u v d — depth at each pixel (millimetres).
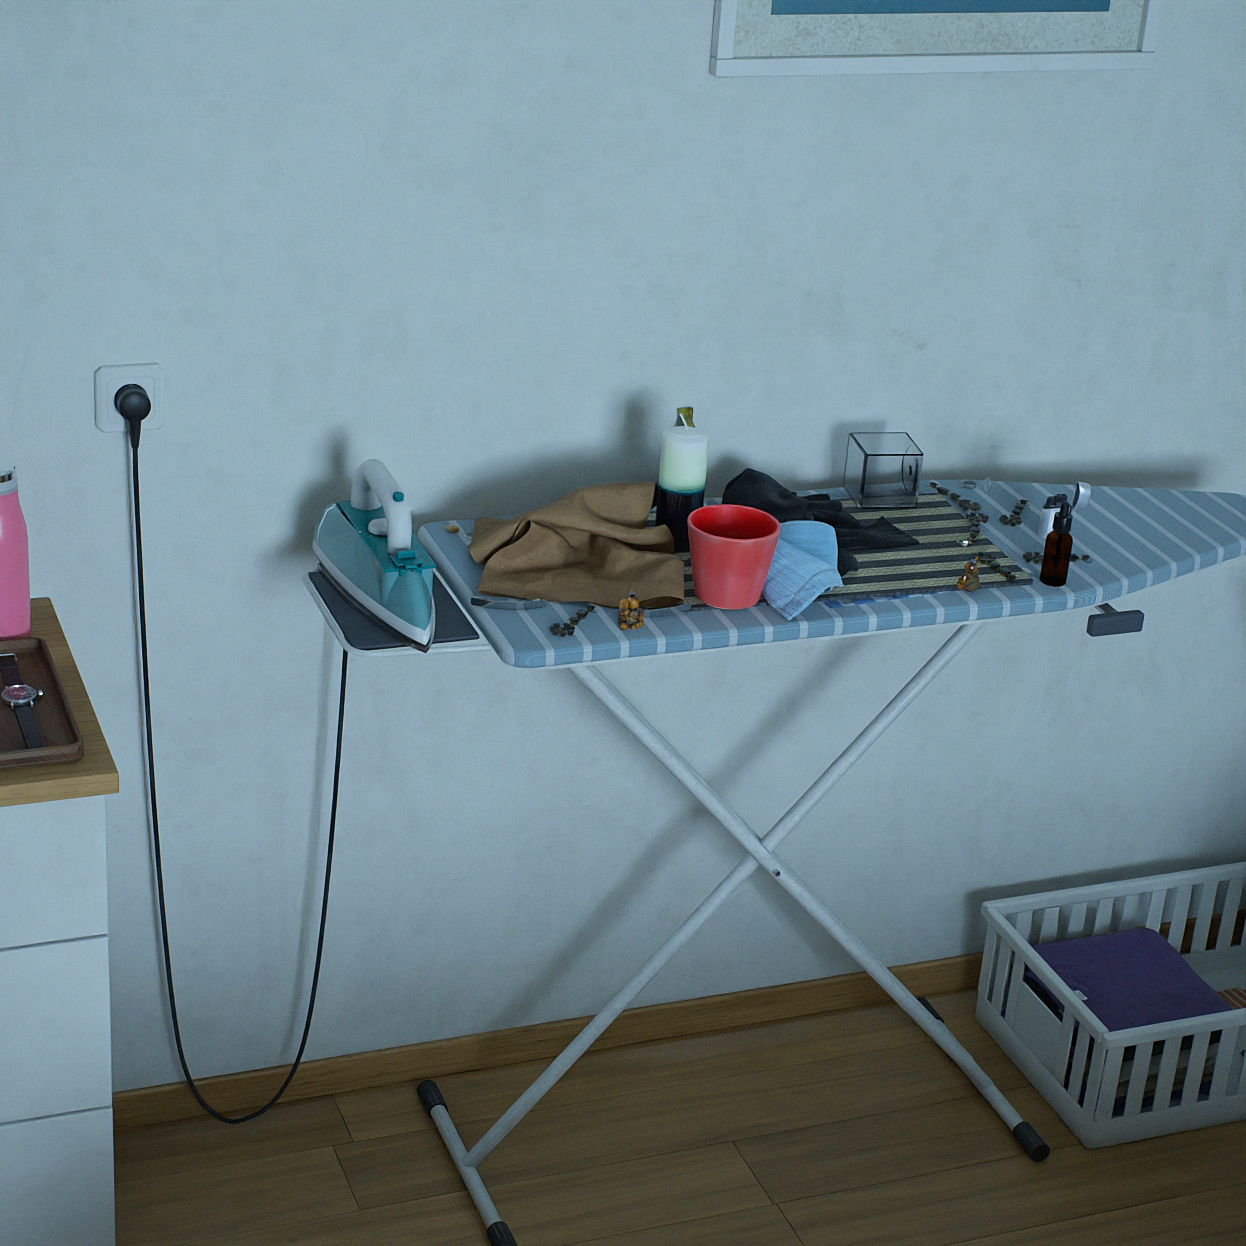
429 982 3436
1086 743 3686
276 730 3178
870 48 3061
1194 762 3782
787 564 2907
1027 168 3225
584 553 3002
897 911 3693
